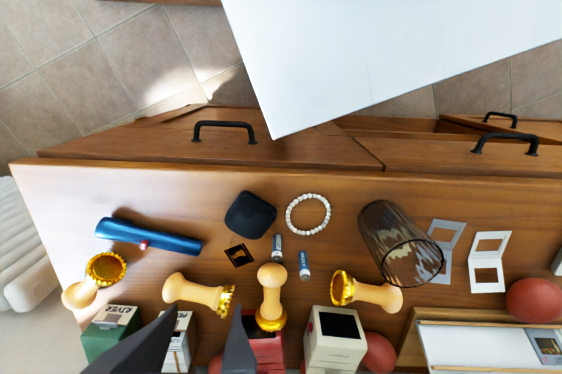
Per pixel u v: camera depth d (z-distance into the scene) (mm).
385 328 445
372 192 332
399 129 1009
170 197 338
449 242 365
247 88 1040
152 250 376
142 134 457
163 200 340
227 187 331
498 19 229
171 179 327
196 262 385
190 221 354
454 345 394
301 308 425
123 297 418
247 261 383
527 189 329
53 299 645
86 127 1113
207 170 323
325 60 244
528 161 395
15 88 1047
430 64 245
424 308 418
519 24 230
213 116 738
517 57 984
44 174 325
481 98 1049
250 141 425
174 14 933
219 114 780
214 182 328
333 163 347
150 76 1023
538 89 1032
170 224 356
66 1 919
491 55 241
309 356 395
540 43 237
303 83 253
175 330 396
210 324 444
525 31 233
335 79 251
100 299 420
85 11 932
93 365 146
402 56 242
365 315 431
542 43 237
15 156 1172
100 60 1000
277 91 256
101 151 352
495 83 1024
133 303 423
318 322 392
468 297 412
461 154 418
